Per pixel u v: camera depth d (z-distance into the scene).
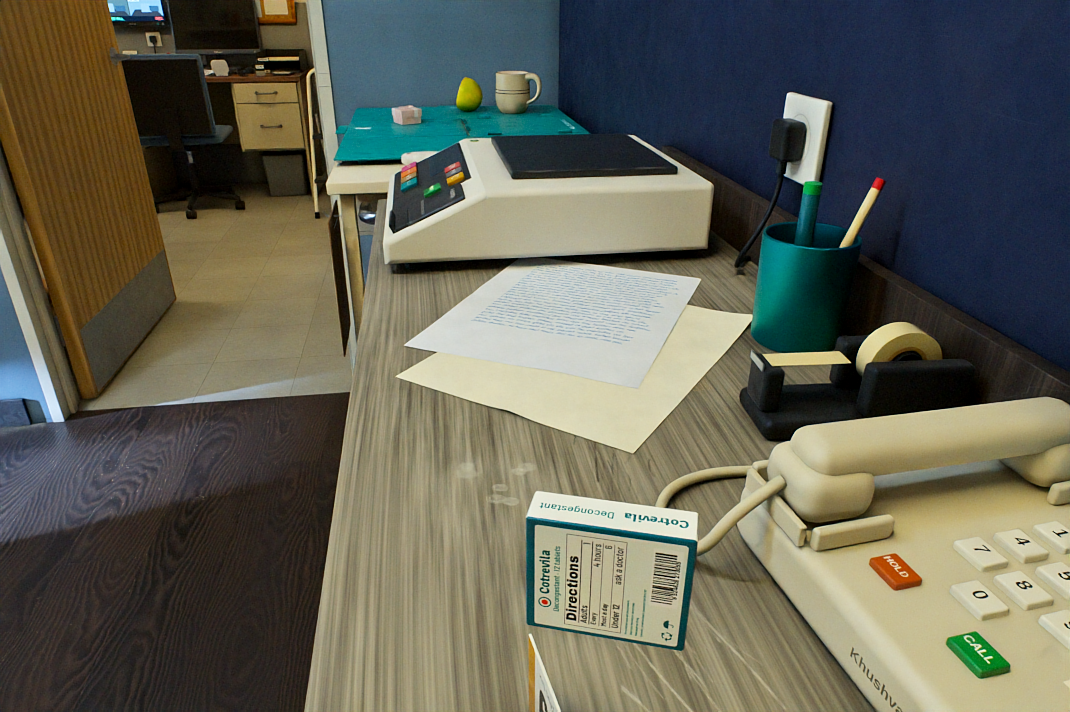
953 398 0.516
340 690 0.333
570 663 0.347
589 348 0.651
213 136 4.224
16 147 2.028
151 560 1.715
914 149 0.601
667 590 0.337
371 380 0.601
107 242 2.531
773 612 0.376
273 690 1.396
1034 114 0.482
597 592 0.347
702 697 0.331
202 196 4.810
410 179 0.997
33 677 1.420
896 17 0.612
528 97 1.856
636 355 0.642
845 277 0.616
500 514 0.447
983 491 0.403
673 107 1.155
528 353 0.644
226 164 5.054
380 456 0.502
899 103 0.615
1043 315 0.486
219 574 1.674
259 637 1.511
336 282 1.269
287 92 4.387
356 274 1.333
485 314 0.724
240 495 1.939
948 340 0.550
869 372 0.507
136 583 1.648
